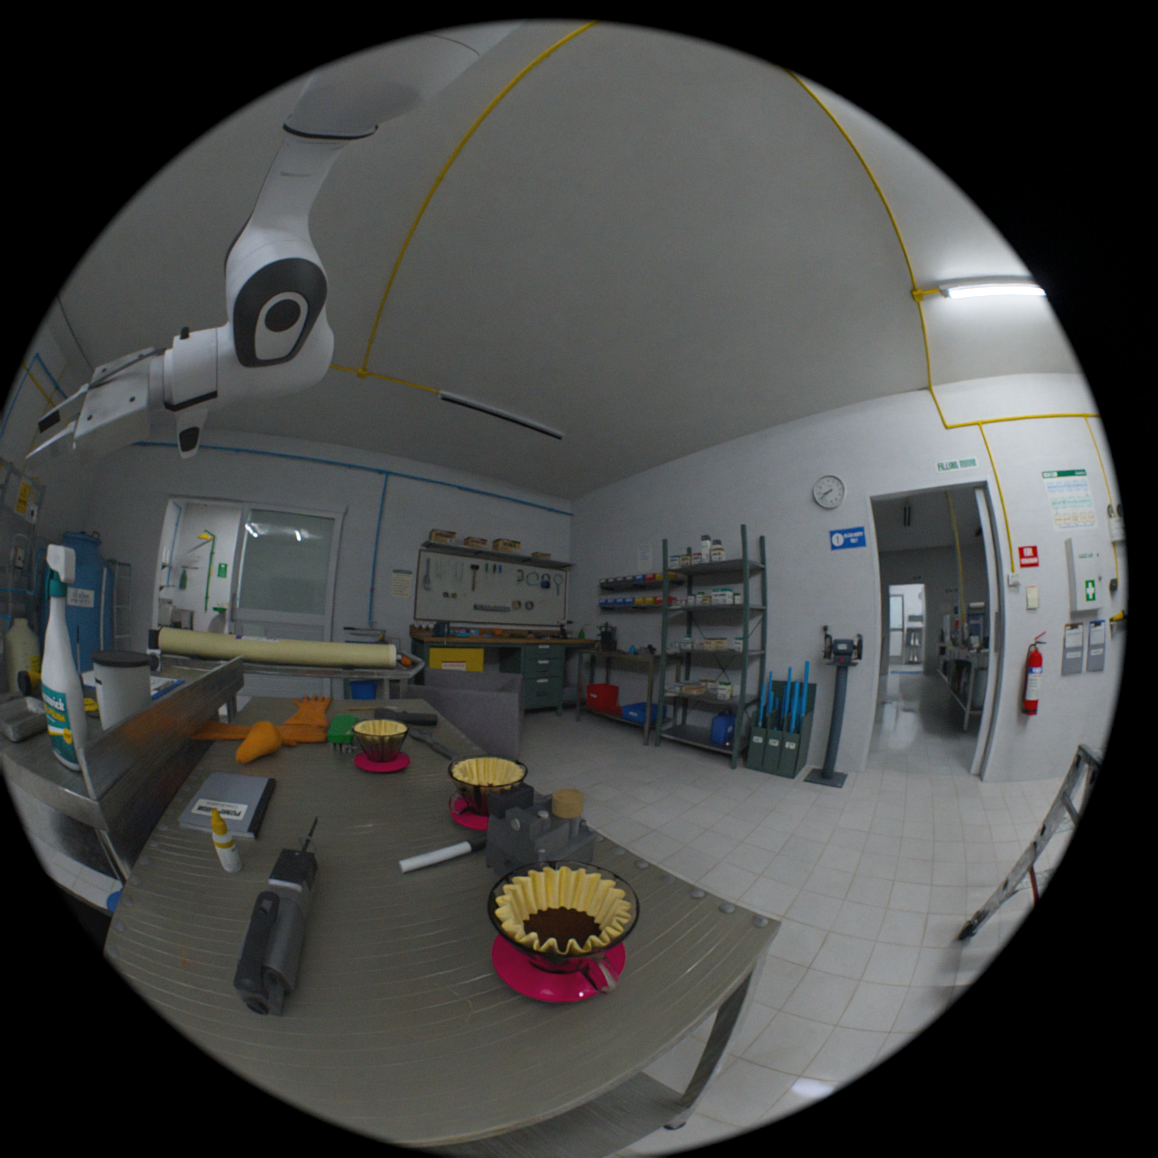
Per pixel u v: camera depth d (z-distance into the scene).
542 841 0.272
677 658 3.108
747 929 0.190
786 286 1.083
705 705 2.913
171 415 1.766
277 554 2.769
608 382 2.275
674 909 0.244
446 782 0.545
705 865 1.135
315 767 0.499
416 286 1.347
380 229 0.908
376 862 0.294
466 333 1.784
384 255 1.083
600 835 0.400
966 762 1.095
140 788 0.179
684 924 0.219
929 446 1.342
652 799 1.841
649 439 3.064
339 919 0.187
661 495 3.558
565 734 3.182
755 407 2.276
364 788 0.468
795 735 1.902
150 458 1.800
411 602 3.574
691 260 1.114
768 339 1.530
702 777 2.102
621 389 2.345
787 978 0.405
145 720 0.237
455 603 3.843
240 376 0.196
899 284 0.654
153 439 1.789
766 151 0.341
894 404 1.528
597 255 1.181
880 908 0.493
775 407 2.207
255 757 0.444
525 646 3.624
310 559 2.970
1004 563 0.886
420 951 0.178
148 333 0.762
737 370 1.902
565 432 3.060
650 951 0.189
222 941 0.089
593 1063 0.072
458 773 0.437
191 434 0.198
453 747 0.725
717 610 2.927
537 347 1.936
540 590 4.507
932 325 0.740
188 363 0.141
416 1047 0.073
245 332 0.154
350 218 0.785
